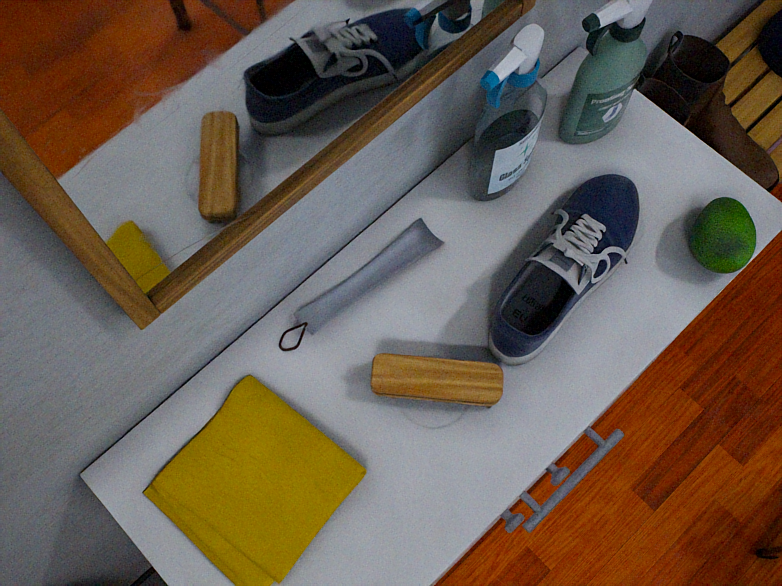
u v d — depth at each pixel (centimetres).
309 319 93.2
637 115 103.0
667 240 96.8
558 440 88.9
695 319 183.6
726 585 163.7
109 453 90.0
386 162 90.1
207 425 90.3
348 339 93.8
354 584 84.3
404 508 86.9
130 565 127.9
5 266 56.7
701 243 90.7
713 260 90.1
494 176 93.6
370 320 94.5
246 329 94.9
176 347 85.0
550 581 165.0
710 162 100.3
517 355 88.5
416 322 94.2
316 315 93.5
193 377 92.8
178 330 82.6
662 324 93.2
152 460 89.6
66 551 103.7
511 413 90.1
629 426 175.6
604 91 91.6
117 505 88.0
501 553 167.2
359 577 84.5
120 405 85.2
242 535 85.7
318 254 94.6
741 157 139.5
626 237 93.0
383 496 87.4
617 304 94.2
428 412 90.5
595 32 83.6
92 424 83.6
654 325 93.2
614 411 176.9
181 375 90.9
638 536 167.5
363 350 93.2
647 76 143.5
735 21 162.0
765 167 138.8
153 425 91.0
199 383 92.5
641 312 93.8
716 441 173.9
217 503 87.0
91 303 67.7
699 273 95.2
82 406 79.3
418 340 93.5
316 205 85.1
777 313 183.5
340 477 85.8
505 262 96.5
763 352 180.4
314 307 93.7
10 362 65.3
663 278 95.2
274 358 93.3
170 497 87.3
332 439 89.7
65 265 61.5
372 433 89.8
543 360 92.1
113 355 76.6
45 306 63.4
